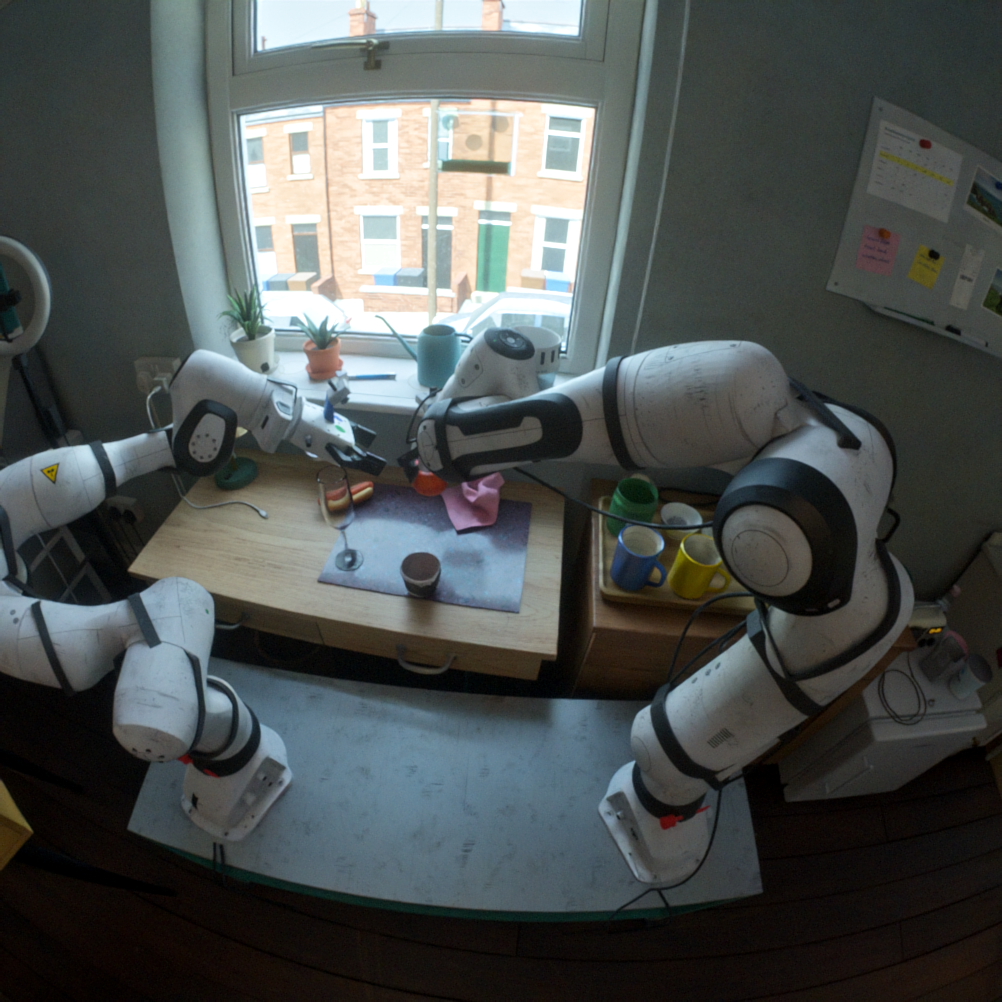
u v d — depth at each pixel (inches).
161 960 29.94
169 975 28.93
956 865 36.90
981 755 48.47
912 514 43.61
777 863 42.63
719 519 12.71
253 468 44.74
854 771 40.49
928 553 46.65
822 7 18.70
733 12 20.74
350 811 27.68
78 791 41.30
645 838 24.95
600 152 34.91
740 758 18.81
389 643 35.53
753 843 26.26
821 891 39.04
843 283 30.96
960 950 27.64
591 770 30.94
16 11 18.30
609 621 33.10
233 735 23.62
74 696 51.36
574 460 18.48
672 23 22.18
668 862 24.23
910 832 42.33
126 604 20.38
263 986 30.80
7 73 22.53
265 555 37.63
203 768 23.92
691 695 18.98
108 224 34.28
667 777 18.35
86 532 66.14
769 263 31.65
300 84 32.74
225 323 46.66
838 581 10.94
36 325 28.93
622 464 17.60
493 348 23.49
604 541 38.36
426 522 41.63
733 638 32.17
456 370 26.09
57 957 25.50
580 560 48.26
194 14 26.30
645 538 35.11
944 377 33.70
